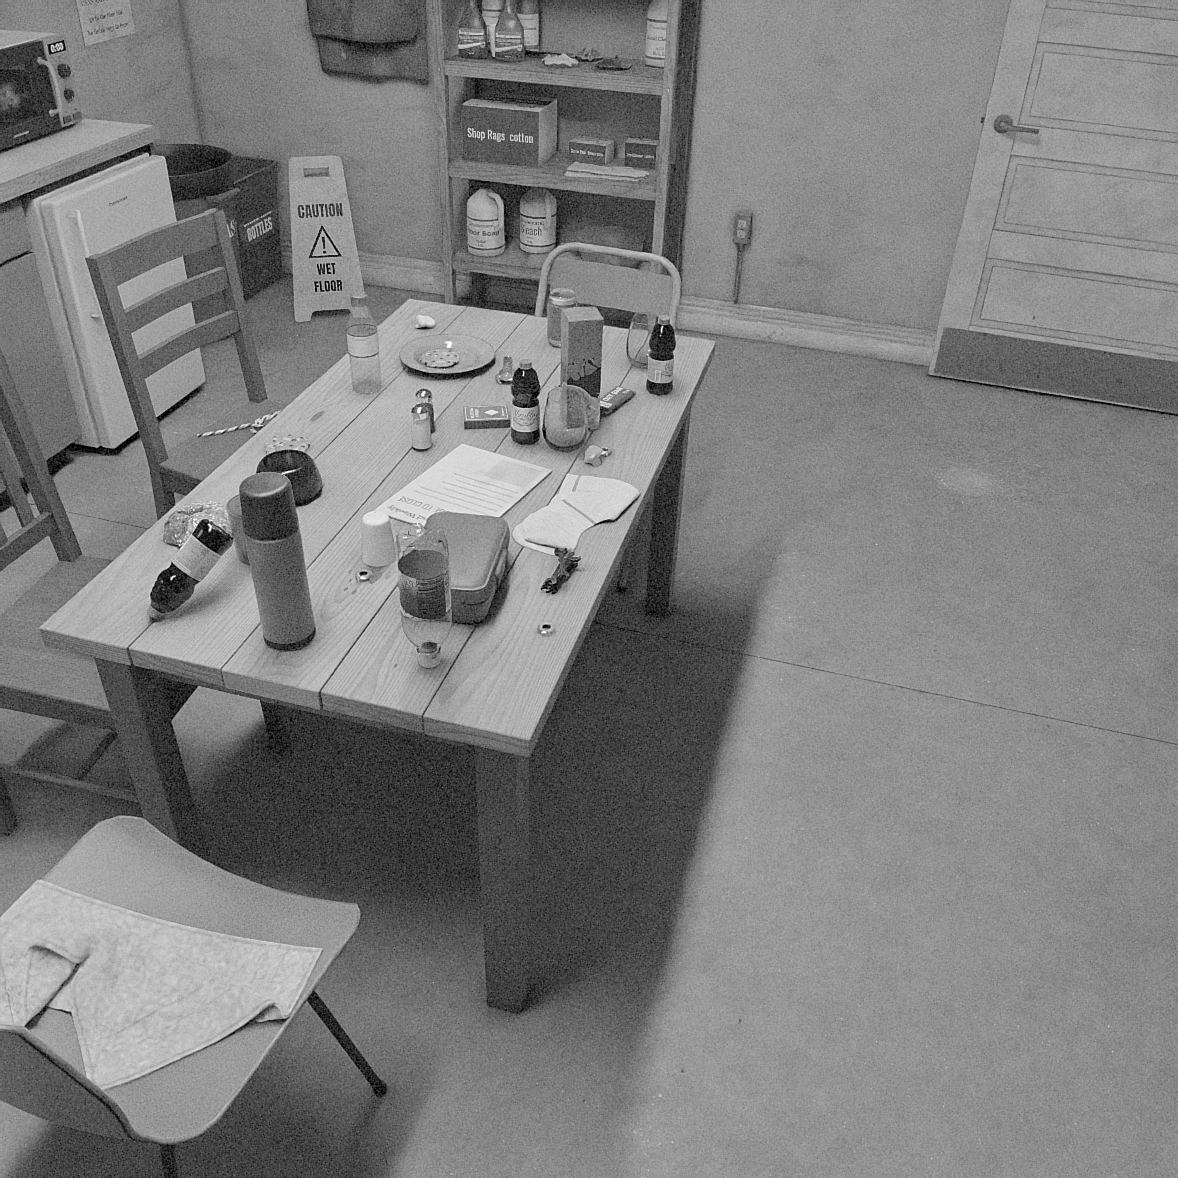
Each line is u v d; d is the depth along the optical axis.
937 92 3.728
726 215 4.187
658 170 3.810
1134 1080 1.858
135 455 3.507
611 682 2.676
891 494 3.452
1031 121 3.579
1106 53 3.403
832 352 4.340
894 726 2.578
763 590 3.008
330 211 4.300
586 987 1.984
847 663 2.763
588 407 2.125
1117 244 3.715
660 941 2.070
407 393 2.267
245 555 1.735
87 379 3.313
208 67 4.450
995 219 3.788
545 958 2.032
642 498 1.956
